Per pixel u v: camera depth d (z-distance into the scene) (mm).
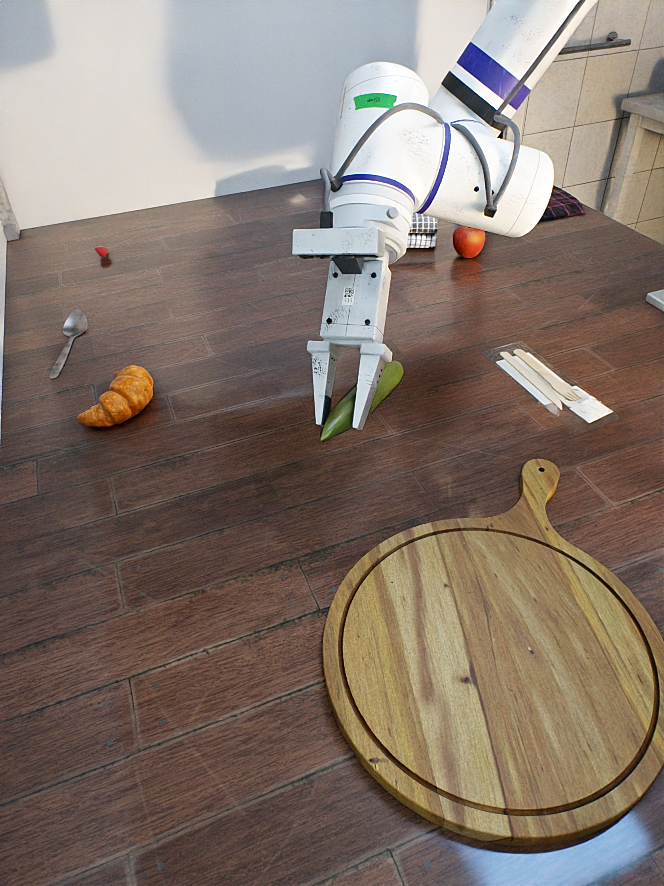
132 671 626
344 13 1485
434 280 1232
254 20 1427
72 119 1415
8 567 732
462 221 737
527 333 1072
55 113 1396
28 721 591
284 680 612
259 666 625
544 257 1290
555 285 1197
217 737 573
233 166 1603
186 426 917
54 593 701
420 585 666
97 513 791
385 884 483
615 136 2169
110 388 922
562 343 1044
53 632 663
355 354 1044
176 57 1416
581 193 2260
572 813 497
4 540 763
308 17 1463
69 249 1413
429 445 865
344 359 1034
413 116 676
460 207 712
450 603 648
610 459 830
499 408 920
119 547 748
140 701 602
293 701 596
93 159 1478
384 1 1500
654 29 1983
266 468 842
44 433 917
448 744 541
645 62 2041
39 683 620
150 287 1256
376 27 1528
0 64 1310
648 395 930
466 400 938
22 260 1378
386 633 624
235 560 726
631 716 553
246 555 731
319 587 693
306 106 1579
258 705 594
